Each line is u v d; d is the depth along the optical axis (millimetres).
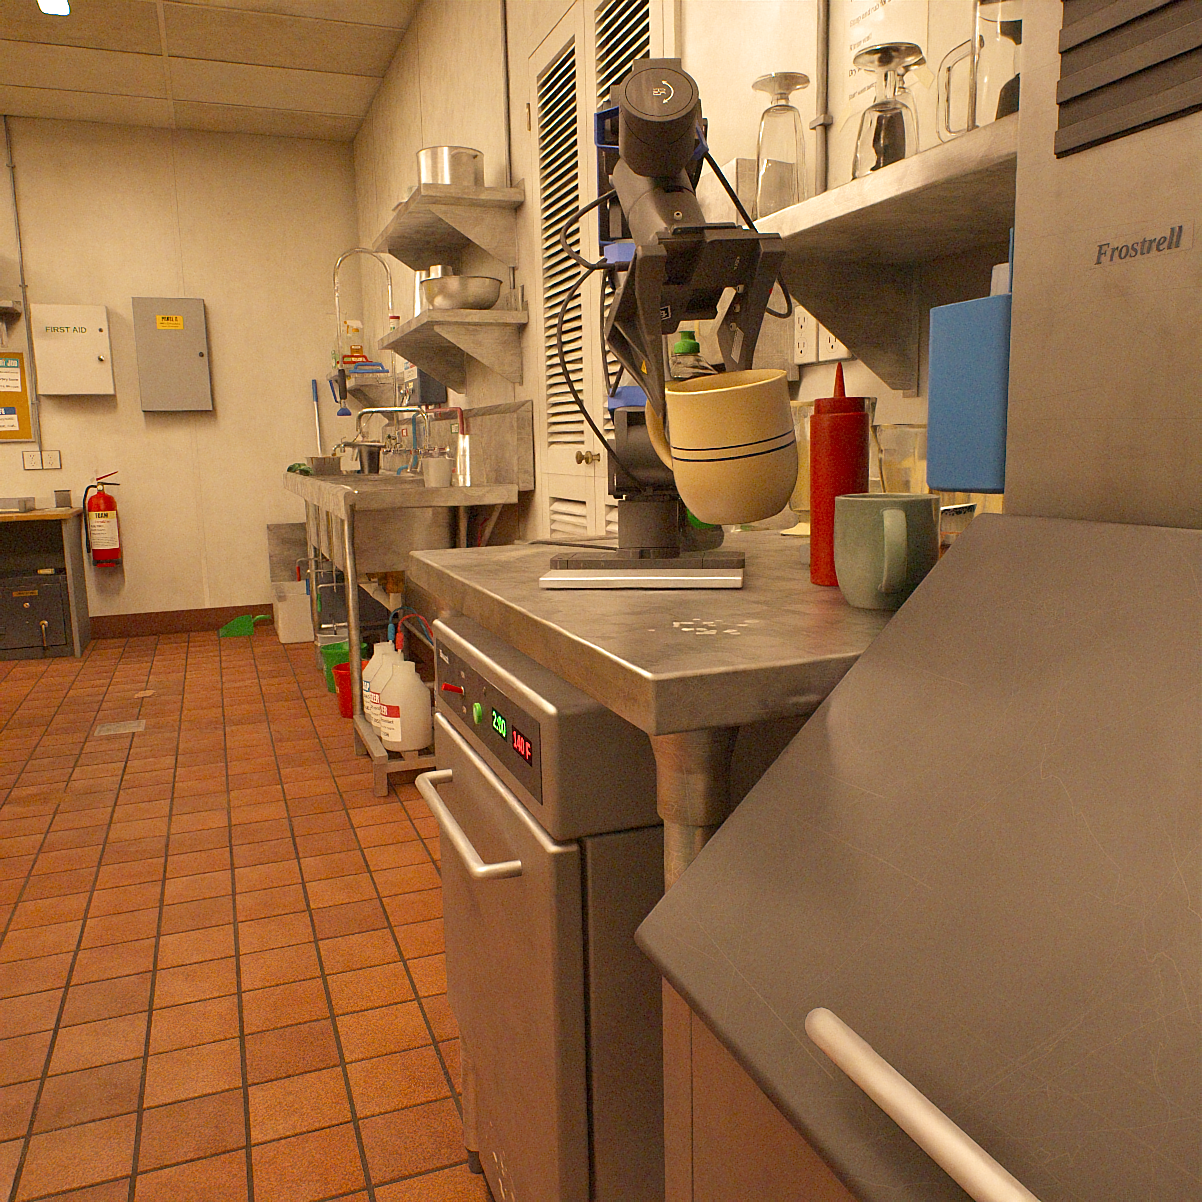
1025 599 570
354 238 5963
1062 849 441
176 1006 1953
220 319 5769
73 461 5606
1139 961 384
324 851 2676
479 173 3072
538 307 2872
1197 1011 357
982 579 609
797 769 609
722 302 1649
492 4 3123
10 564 5528
